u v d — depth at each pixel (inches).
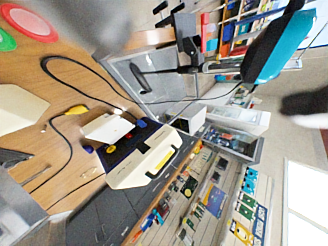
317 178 51.97
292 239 39.56
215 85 143.37
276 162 60.45
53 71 9.42
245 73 11.91
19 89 7.86
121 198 48.55
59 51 9.21
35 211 4.86
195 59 14.79
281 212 44.41
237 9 78.25
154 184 50.13
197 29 15.21
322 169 52.79
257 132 69.36
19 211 4.54
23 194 5.18
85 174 16.23
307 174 54.18
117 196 49.75
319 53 73.80
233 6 71.94
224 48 94.30
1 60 7.35
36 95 9.22
